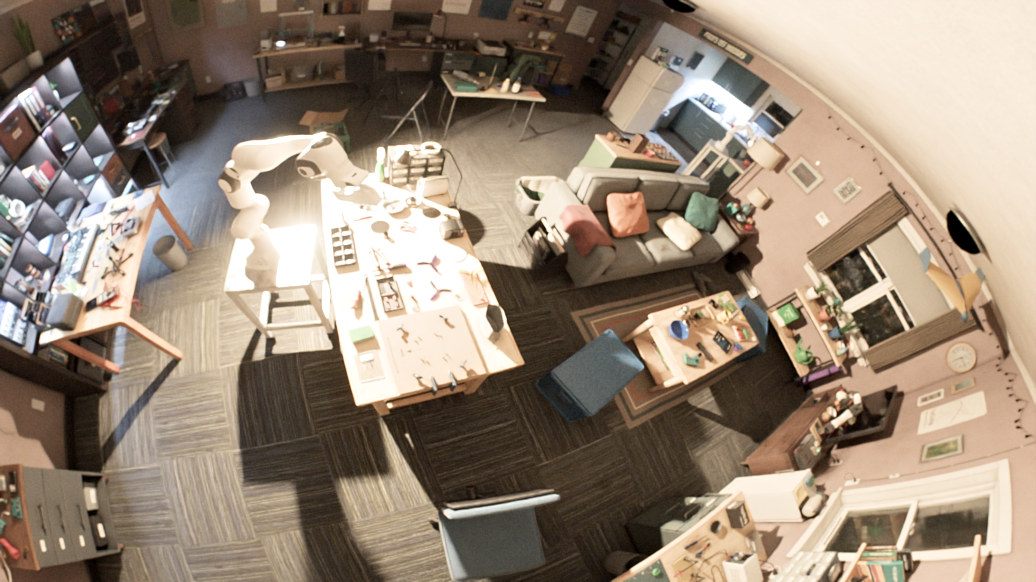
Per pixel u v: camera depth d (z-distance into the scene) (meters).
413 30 3.373
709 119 4.882
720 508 1.412
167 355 1.585
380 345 1.307
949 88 0.187
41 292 0.731
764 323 2.958
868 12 0.204
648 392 2.532
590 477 2.067
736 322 2.596
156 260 1.838
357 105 3.501
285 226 2.375
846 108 1.605
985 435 0.724
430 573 1.485
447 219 1.729
